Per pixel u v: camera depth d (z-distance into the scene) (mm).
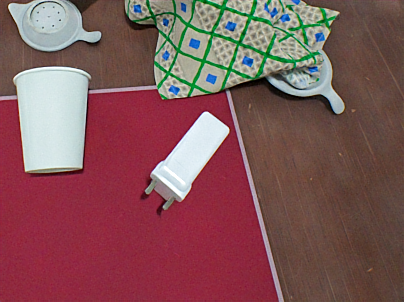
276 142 406
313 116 422
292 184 385
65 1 488
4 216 362
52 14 461
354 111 426
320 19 449
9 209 365
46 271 341
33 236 354
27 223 360
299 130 414
